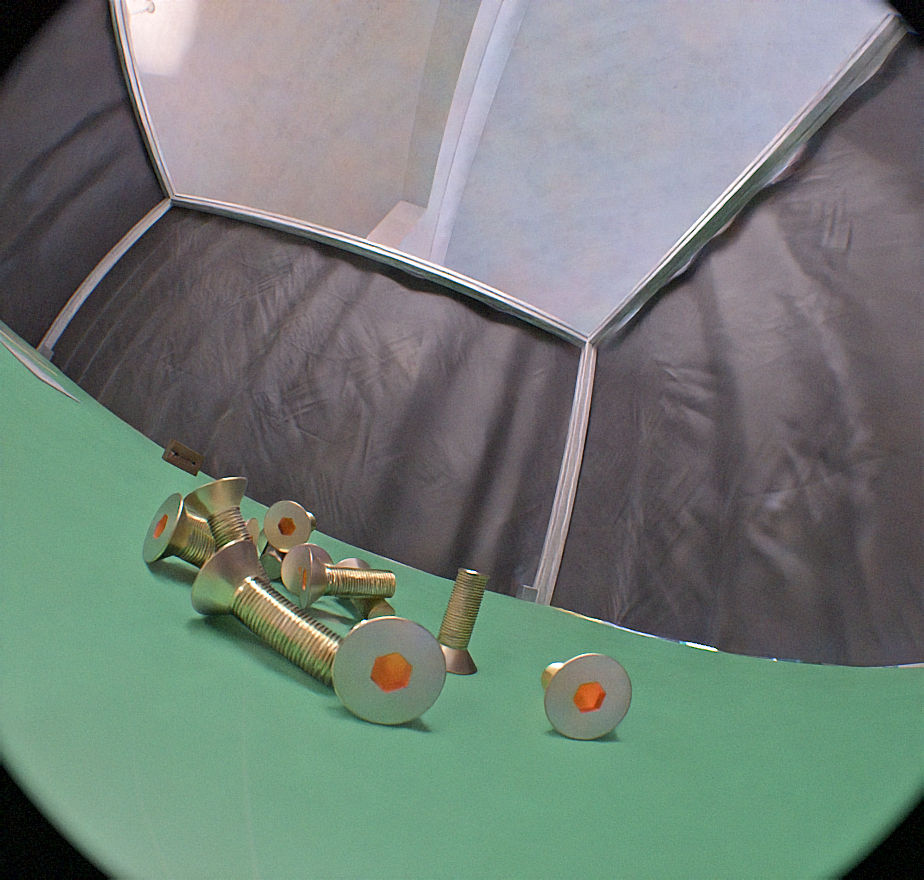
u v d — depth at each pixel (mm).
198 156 1496
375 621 72
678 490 504
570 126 1132
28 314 383
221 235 874
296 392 780
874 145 141
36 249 335
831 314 268
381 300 950
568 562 744
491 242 1918
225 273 826
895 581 117
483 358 980
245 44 781
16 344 227
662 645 309
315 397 790
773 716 71
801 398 313
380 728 57
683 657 234
